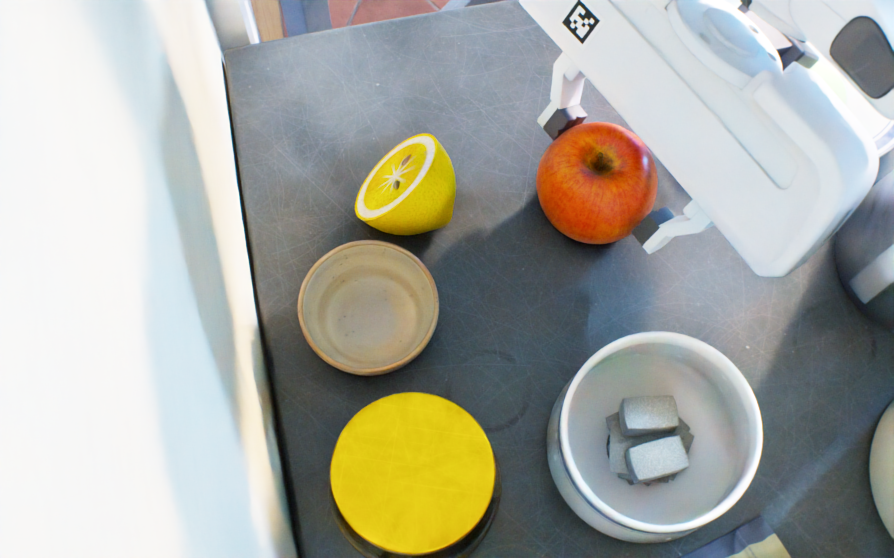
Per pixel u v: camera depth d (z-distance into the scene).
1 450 0.144
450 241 0.535
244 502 0.363
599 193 0.486
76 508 0.174
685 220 0.473
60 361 0.183
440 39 0.579
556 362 0.513
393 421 0.408
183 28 0.438
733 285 0.528
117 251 0.245
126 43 0.301
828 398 0.507
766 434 0.500
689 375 0.492
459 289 0.526
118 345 0.229
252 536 0.364
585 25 0.468
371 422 0.407
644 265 0.532
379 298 0.518
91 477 0.187
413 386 0.508
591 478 0.482
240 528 0.343
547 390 0.508
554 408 0.475
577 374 0.448
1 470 0.143
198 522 0.276
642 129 0.464
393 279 0.515
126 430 0.221
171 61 0.387
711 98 0.437
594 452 0.488
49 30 0.213
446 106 0.563
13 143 0.177
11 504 0.144
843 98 0.536
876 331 0.520
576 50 0.476
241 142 0.555
